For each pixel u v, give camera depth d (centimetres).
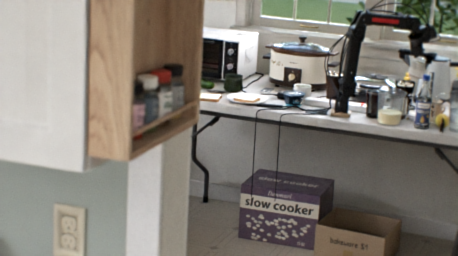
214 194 599.2
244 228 542.0
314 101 505.7
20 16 176.3
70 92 176.1
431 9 540.7
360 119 486.3
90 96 175.8
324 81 535.0
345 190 572.6
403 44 542.0
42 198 221.3
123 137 175.3
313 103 506.1
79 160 178.4
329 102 491.2
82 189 217.4
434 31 486.0
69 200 219.1
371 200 568.8
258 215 537.9
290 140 577.2
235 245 533.8
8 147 182.7
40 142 180.3
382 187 565.0
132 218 213.3
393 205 565.1
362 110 498.5
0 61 179.5
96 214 217.6
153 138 186.3
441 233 558.2
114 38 171.8
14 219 224.9
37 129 180.0
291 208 531.4
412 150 554.8
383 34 554.8
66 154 179.0
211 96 509.1
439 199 555.7
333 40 551.6
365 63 553.1
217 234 547.3
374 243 511.8
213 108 503.0
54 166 180.4
